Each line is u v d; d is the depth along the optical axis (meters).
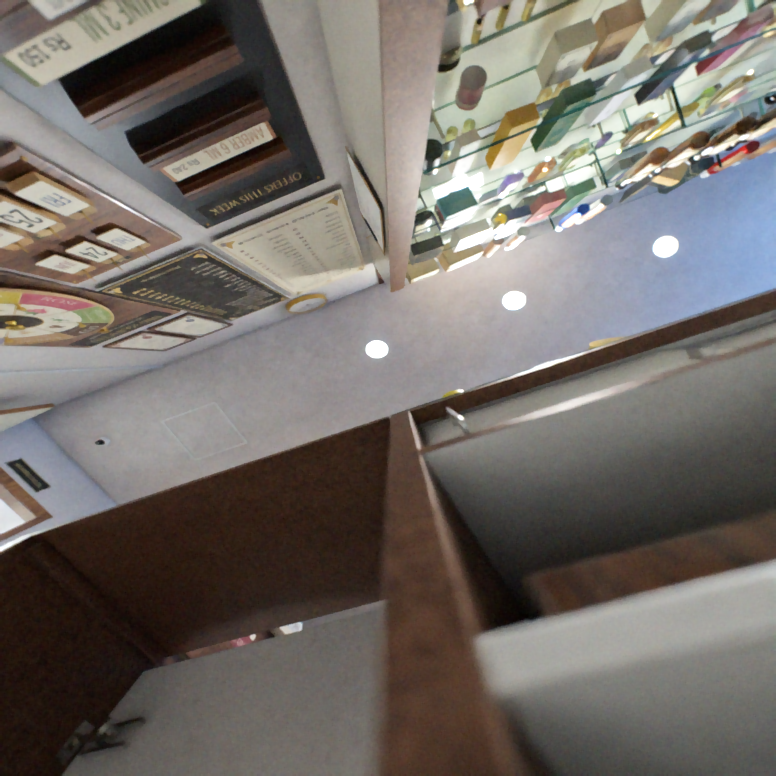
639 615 0.085
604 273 1.968
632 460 0.265
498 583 0.250
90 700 0.505
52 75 0.332
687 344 0.449
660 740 0.083
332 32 0.416
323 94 0.543
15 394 1.646
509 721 0.079
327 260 1.273
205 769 0.382
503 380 0.457
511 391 0.462
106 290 0.910
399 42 0.325
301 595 0.579
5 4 0.269
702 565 0.114
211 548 0.552
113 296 0.970
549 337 2.082
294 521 0.534
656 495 0.274
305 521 0.534
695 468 0.267
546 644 0.086
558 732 0.082
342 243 1.158
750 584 0.083
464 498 0.278
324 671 0.456
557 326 2.062
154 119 0.475
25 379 1.467
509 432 0.260
